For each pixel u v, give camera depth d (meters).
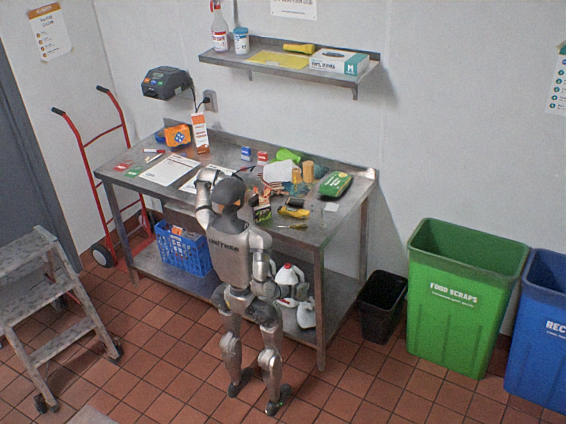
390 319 2.932
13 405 2.903
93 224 3.742
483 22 2.149
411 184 2.732
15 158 3.215
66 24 3.151
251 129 3.120
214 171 2.280
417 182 2.707
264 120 3.032
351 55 2.408
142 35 3.191
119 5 3.163
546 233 2.479
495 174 2.461
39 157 3.231
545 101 2.180
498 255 2.629
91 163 3.584
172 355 3.110
